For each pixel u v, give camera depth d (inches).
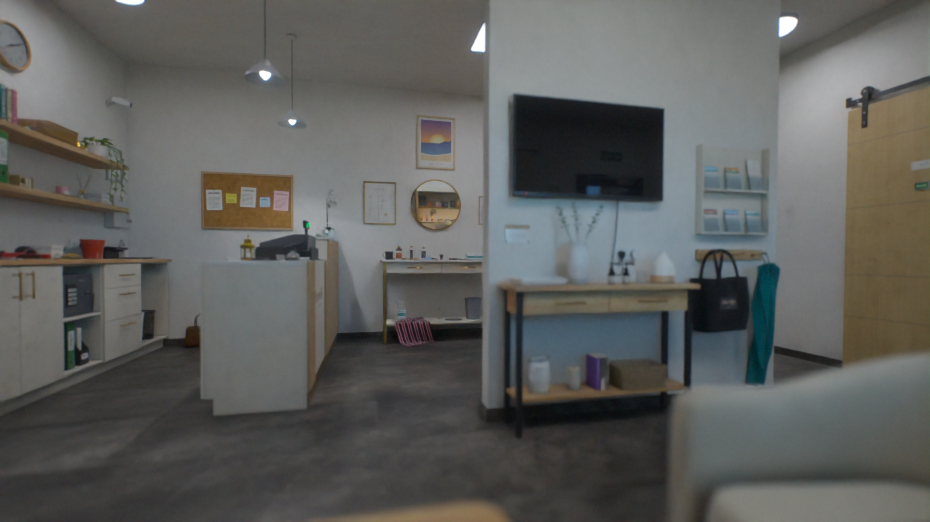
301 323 97.92
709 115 103.45
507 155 91.77
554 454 76.28
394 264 172.49
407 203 189.55
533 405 93.99
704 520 36.62
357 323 185.65
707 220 102.72
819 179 144.45
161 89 166.48
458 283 195.72
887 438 36.41
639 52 98.65
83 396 106.83
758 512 31.46
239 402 95.28
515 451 77.40
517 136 89.61
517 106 89.47
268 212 175.86
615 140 94.96
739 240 106.28
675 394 102.45
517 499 61.98
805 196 149.12
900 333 120.37
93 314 122.10
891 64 124.42
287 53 156.04
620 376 89.54
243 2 124.94
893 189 121.97
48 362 104.04
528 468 71.15
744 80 105.60
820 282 144.15
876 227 126.09
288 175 177.04
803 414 36.95
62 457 74.34
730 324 98.60
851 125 132.65
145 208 166.09
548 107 91.09
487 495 62.99
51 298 105.02
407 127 188.83
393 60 161.21
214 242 171.96
